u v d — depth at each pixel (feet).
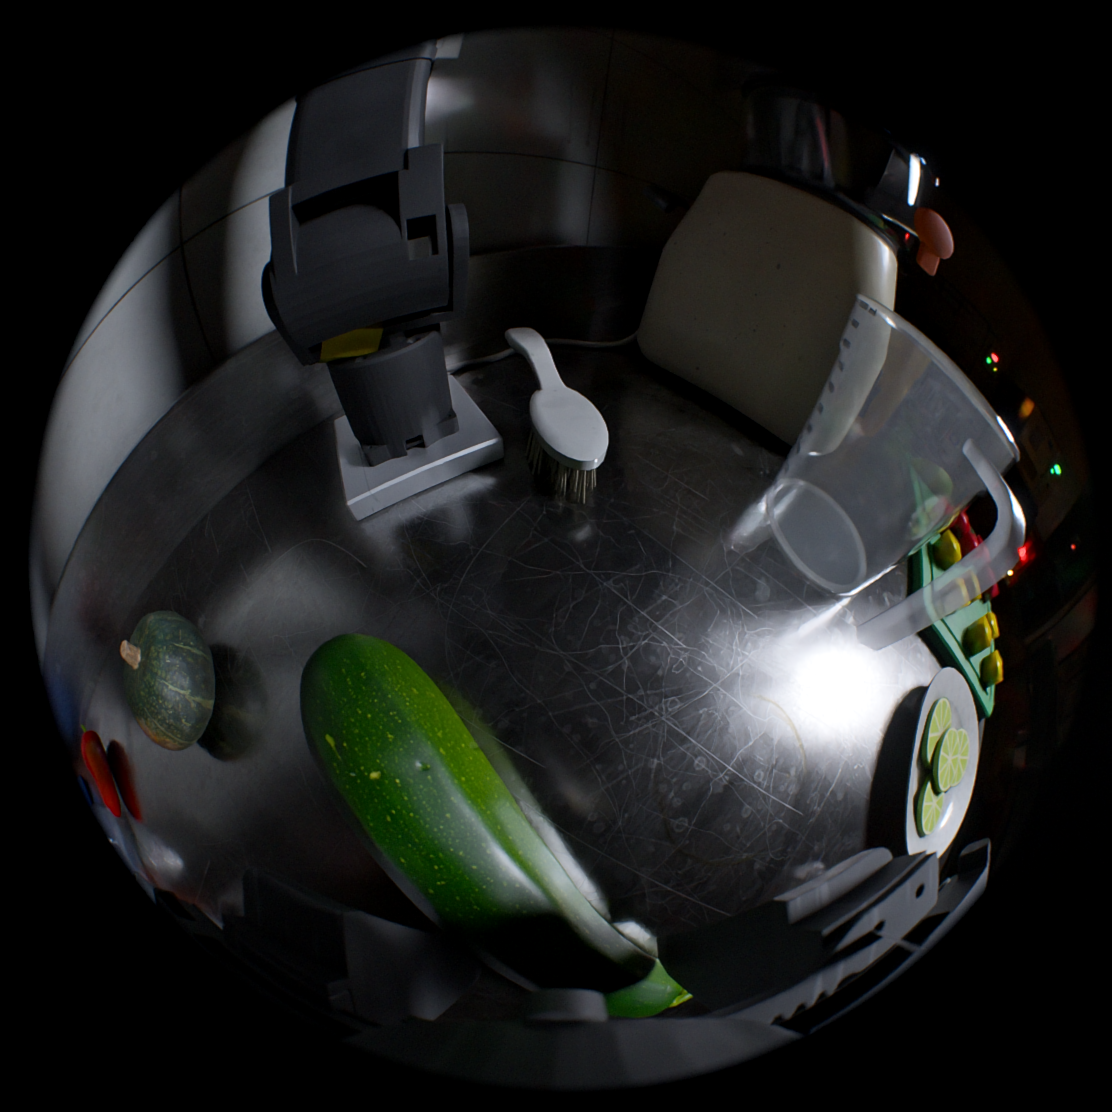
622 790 0.340
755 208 0.346
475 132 0.322
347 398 0.413
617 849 0.298
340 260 0.195
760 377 0.628
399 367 0.396
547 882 0.196
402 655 0.312
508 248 0.759
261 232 0.229
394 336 0.385
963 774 0.220
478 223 0.620
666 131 0.504
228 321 0.331
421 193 0.174
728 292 0.537
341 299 0.236
